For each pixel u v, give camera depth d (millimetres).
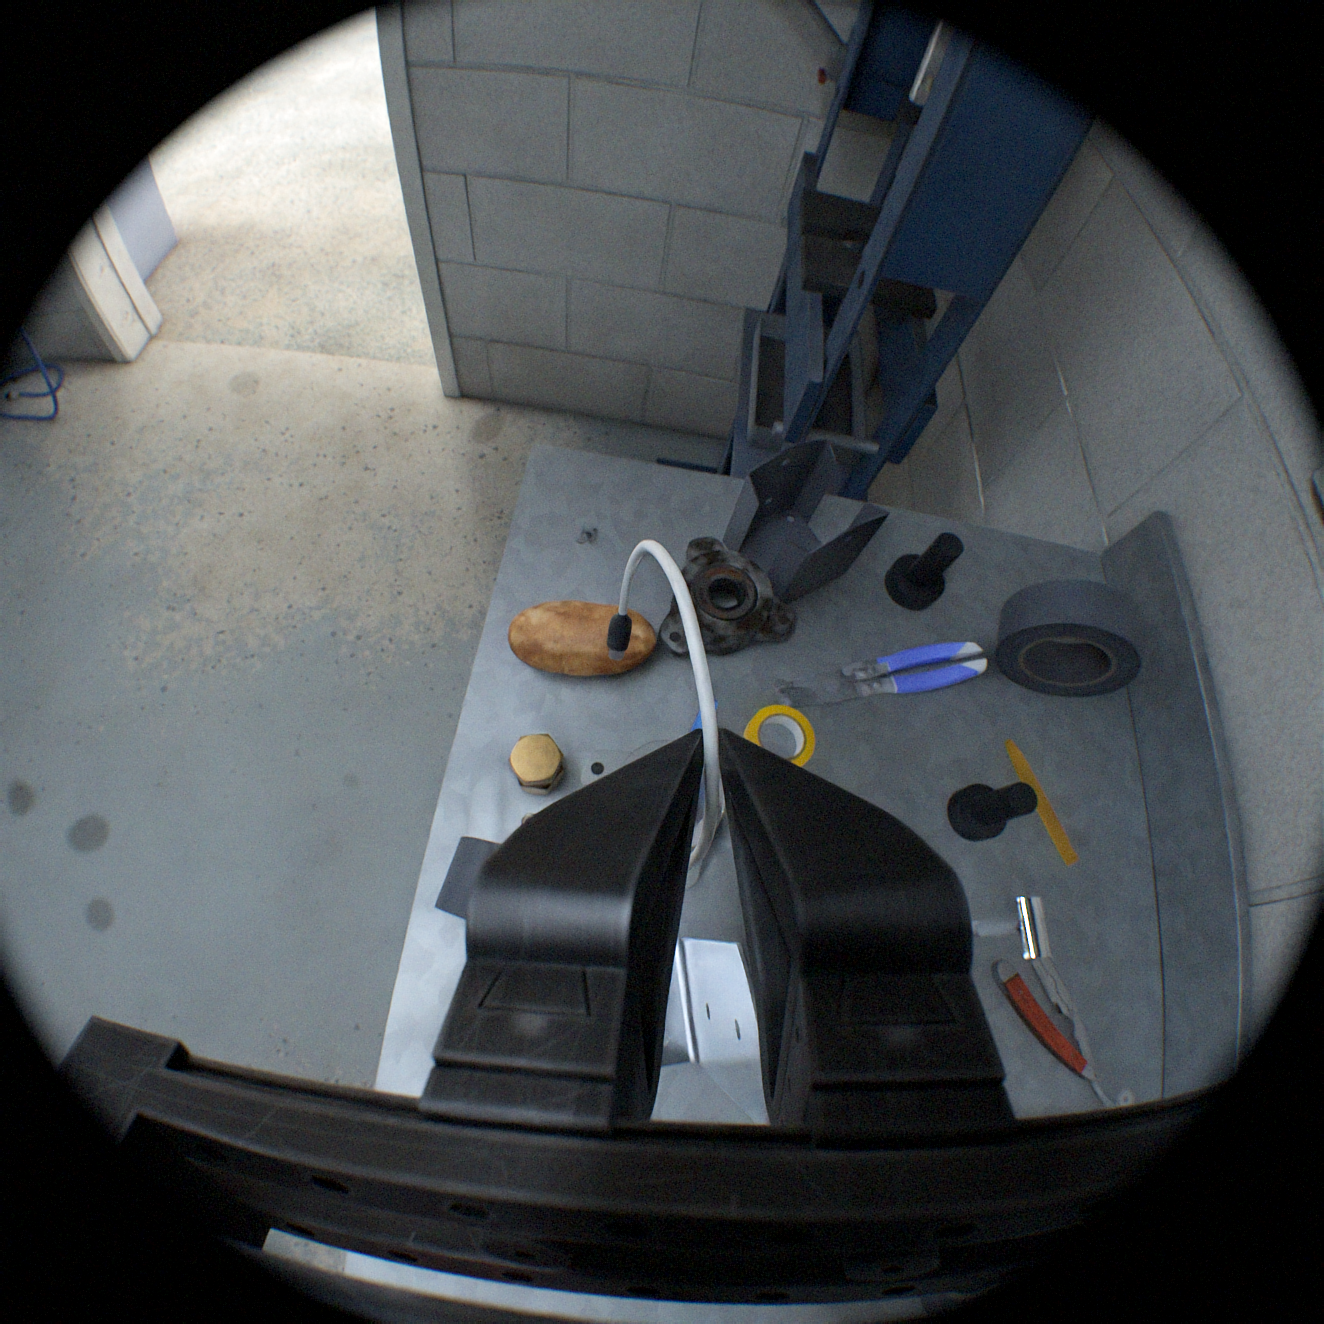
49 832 1227
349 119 2463
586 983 71
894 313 882
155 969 1158
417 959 452
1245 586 499
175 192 2174
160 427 1683
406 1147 53
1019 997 474
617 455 1802
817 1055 59
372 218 2150
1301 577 437
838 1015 68
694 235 1304
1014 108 428
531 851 78
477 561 1614
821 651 592
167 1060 60
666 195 1228
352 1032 1168
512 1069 60
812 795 96
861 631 605
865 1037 60
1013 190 496
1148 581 604
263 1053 1129
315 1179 55
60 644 1398
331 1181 56
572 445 1799
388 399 1799
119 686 1378
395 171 2293
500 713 534
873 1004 63
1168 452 609
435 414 1793
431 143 1161
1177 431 597
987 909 511
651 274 1406
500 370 1725
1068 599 510
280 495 1631
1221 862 467
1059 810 554
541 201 1267
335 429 1736
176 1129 54
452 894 378
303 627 1491
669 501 641
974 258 565
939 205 524
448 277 1463
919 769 555
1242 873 452
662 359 1629
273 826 1304
